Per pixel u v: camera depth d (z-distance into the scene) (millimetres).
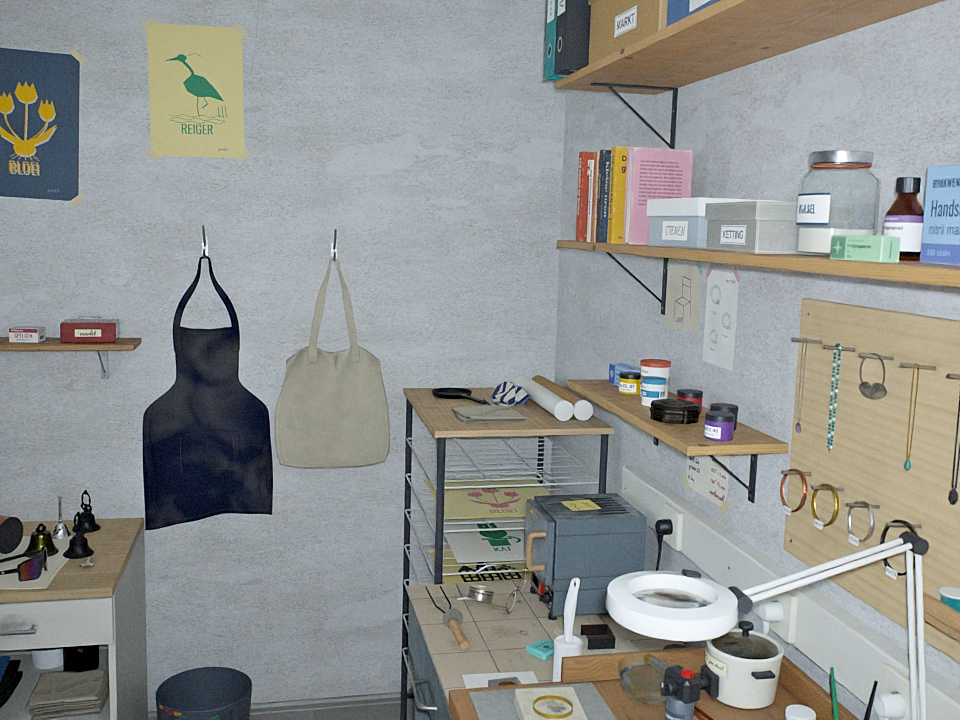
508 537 2824
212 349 2893
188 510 2947
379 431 3032
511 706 1547
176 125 2801
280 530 3038
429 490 3127
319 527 3065
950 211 1132
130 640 2644
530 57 3000
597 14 2012
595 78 2090
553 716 1457
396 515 3115
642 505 2302
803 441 1644
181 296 2873
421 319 3042
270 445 2972
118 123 2768
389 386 3050
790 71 1714
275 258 2917
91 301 2820
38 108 2716
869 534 1408
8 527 2557
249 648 3070
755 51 1725
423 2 2906
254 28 2812
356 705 3160
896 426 1397
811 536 1619
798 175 1688
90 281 2811
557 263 3114
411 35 2912
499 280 3079
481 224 3041
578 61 2089
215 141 2831
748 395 1867
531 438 3179
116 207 2798
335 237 2892
